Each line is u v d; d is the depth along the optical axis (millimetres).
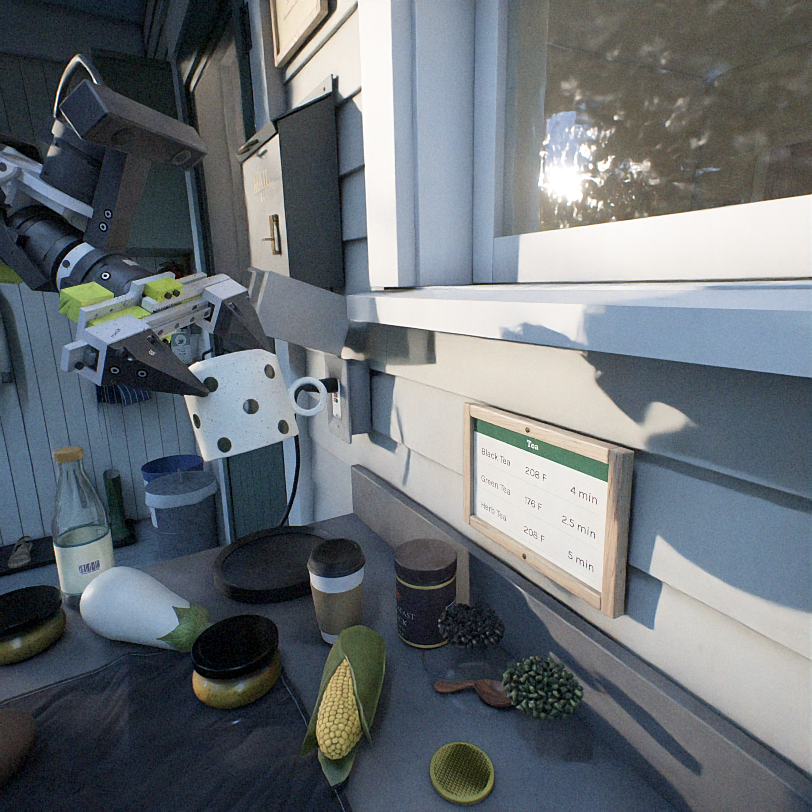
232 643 542
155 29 2285
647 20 2785
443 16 663
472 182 726
